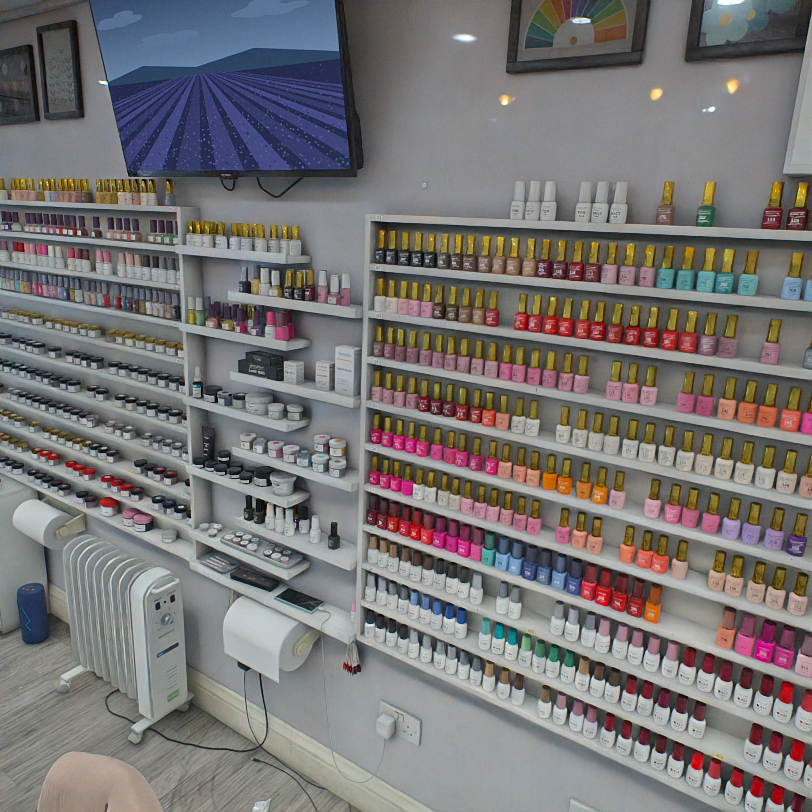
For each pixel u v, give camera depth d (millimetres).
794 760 1336
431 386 1715
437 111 1558
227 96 1744
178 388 2227
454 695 1881
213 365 2182
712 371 1331
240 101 1726
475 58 1482
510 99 1456
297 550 2130
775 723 1328
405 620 1829
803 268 1210
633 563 1449
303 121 1638
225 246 1940
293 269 1905
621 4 1288
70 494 2807
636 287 1312
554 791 1753
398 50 1584
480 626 1778
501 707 1796
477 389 1589
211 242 1969
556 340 1427
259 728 2403
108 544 2562
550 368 1466
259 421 1962
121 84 1953
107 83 1987
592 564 1513
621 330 1361
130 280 2219
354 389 1787
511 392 1590
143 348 2290
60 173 2451
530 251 1436
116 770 1273
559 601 1580
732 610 1353
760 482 1265
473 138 1522
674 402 1384
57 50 2302
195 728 2494
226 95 1745
